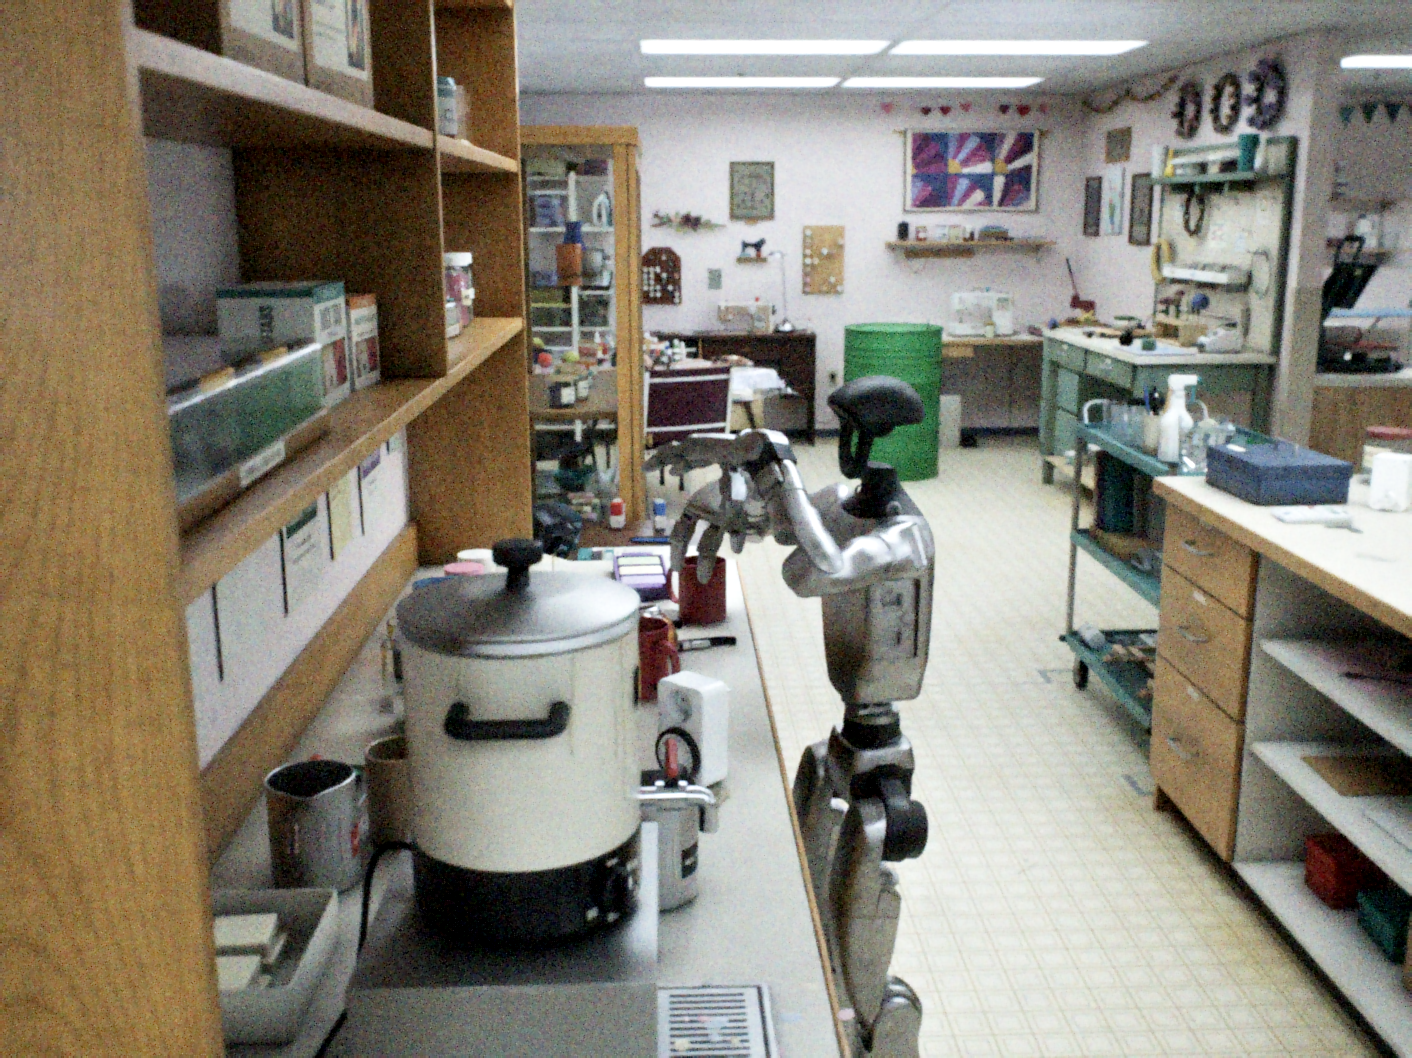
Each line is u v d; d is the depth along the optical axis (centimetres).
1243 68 676.8
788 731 423.9
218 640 150.8
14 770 73.2
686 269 946.1
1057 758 402.3
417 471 260.5
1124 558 421.9
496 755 96.6
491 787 97.2
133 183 67.1
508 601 99.2
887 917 204.1
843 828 205.9
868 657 201.9
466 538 263.6
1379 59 726.6
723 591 227.1
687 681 161.2
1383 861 251.5
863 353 806.0
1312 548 275.3
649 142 927.3
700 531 362.4
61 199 67.1
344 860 136.6
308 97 101.8
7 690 72.3
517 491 262.1
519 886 98.7
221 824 145.2
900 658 202.9
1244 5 531.5
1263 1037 266.2
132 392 69.3
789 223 942.3
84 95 66.2
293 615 181.3
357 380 150.6
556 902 99.6
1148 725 382.2
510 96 246.8
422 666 97.7
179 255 140.0
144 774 73.6
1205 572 325.2
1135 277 834.7
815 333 926.3
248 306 129.7
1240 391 684.7
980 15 556.7
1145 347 648.4
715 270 946.8
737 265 946.9
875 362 802.3
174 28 94.3
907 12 547.7
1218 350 650.4
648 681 190.4
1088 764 397.9
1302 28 599.1
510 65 245.7
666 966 123.5
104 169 66.9
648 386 667.6
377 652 212.0
